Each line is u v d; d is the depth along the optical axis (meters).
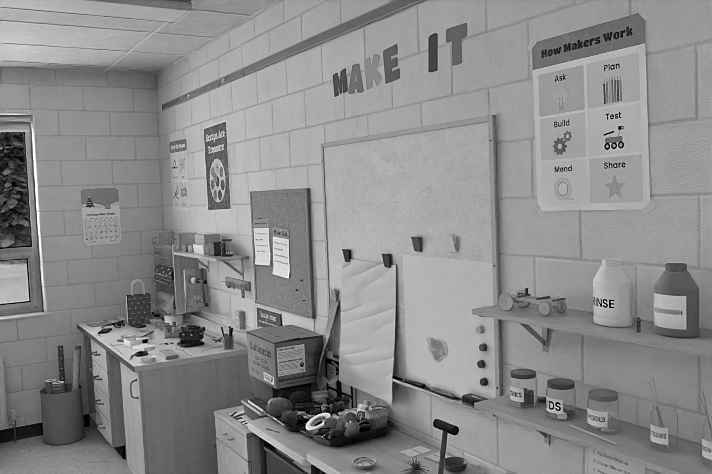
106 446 5.151
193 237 5.225
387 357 3.067
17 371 5.344
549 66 2.235
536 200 2.325
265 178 4.134
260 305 4.319
